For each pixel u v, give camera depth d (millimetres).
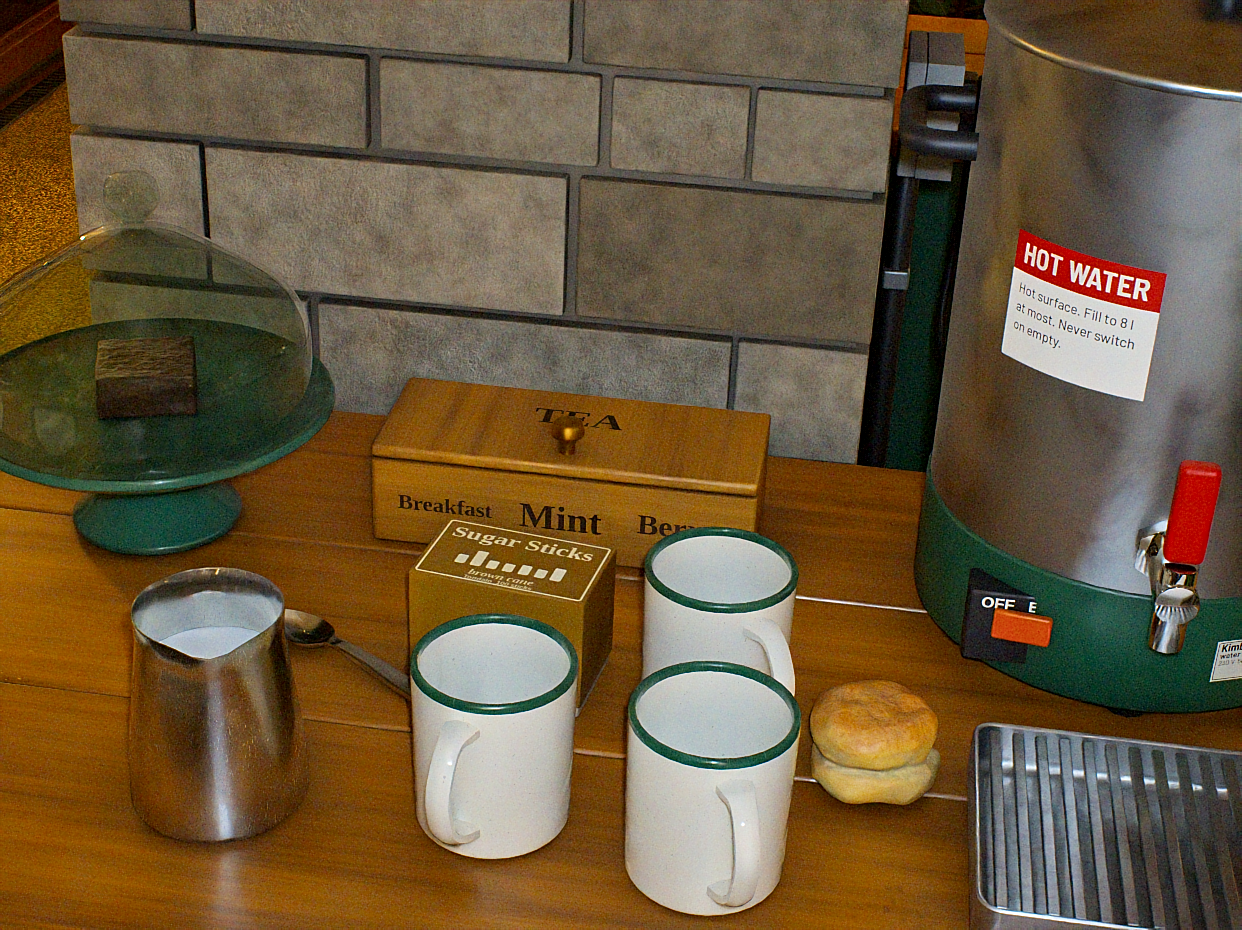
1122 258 951
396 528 1207
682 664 937
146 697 926
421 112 1360
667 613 1001
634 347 1418
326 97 1360
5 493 1246
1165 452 986
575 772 1013
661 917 918
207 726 918
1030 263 988
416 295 1423
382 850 952
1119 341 968
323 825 967
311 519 1233
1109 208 945
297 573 1175
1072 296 974
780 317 1392
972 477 1069
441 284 1416
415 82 1351
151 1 1349
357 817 973
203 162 1407
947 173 1401
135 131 1408
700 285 1389
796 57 1303
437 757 891
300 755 967
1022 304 1000
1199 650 1039
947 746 1047
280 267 1428
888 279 1510
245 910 910
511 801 929
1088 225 955
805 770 1023
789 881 944
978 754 992
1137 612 1030
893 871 954
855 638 1137
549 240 1387
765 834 903
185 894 918
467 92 1349
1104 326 969
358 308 1436
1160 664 1043
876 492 1294
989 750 1002
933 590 1126
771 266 1374
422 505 1197
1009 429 1032
